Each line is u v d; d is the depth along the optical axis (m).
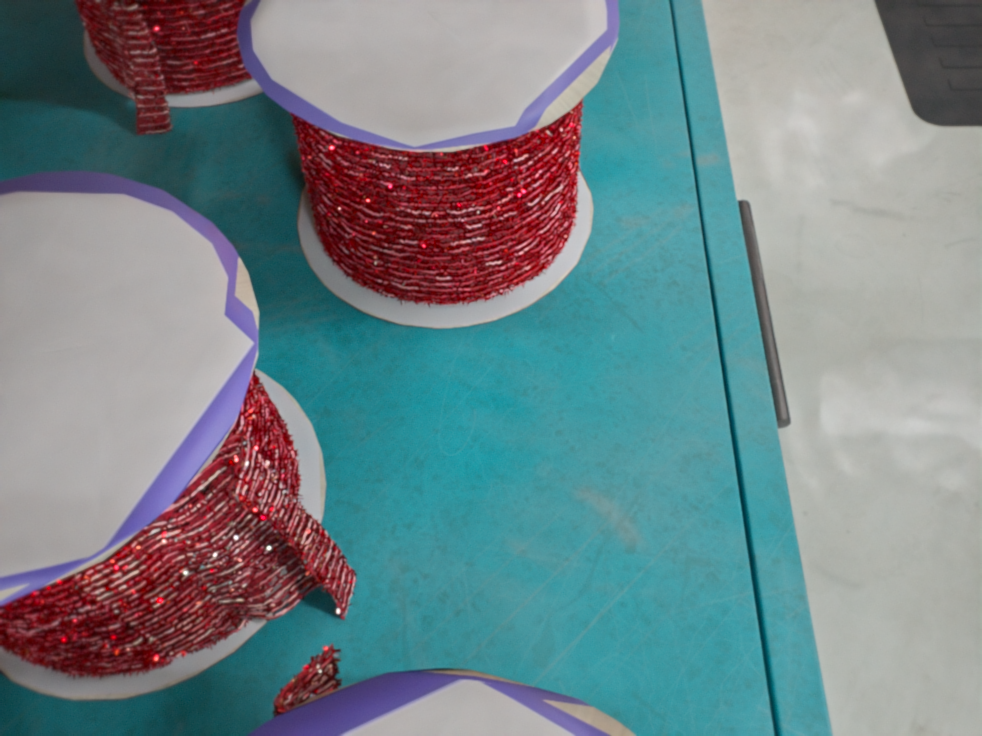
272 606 0.281
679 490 0.314
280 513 0.245
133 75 0.401
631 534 0.305
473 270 0.341
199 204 0.395
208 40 0.413
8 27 0.468
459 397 0.337
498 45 0.293
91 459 0.210
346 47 0.294
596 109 0.425
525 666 0.281
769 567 0.300
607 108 0.426
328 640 0.287
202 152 0.414
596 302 0.361
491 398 0.337
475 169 0.297
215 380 0.223
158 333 0.231
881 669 0.727
